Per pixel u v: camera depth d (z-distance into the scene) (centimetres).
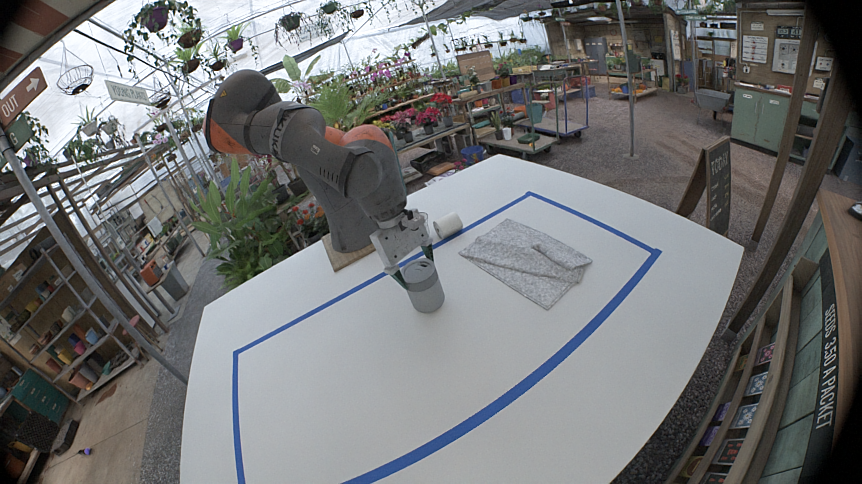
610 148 287.9
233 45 240.7
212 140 52.9
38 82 34.3
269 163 245.4
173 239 475.8
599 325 53.0
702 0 269.8
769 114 140.4
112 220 487.8
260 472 44.1
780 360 23.1
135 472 96.5
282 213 270.2
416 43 677.2
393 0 310.9
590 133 343.6
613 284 59.8
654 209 74.8
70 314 143.8
